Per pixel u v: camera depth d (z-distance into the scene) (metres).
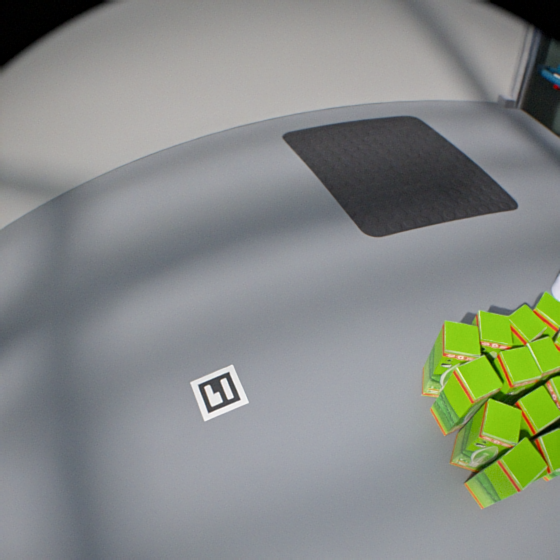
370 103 0.782
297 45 0.581
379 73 0.696
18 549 0.429
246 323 0.535
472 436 0.388
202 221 0.618
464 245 0.580
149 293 0.565
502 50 0.637
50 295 0.582
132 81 0.538
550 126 1.320
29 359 0.536
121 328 0.544
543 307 0.404
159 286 0.569
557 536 0.411
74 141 0.602
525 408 0.360
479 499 0.424
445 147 0.695
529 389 0.417
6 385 0.522
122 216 0.643
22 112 0.470
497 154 0.697
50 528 0.440
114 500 0.453
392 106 0.778
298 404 0.489
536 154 0.711
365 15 0.527
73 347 0.538
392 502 0.441
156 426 0.486
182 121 0.680
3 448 0.483
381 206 0.613
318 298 0.545
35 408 0.504
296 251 0.580
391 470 0.455
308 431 0.476
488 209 0.613
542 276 0.556
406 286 0.549
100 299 0.568
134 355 0.526
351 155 0.677
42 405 0.505
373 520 0.435
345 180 0.643
